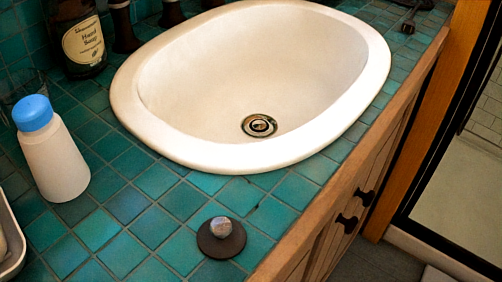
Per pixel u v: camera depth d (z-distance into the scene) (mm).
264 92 712
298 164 402
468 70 747
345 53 661
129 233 332
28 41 470
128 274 302
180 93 626
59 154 319
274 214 354
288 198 369
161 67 561
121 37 543
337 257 996
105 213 345
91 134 423
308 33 699
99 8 549
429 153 942
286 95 708
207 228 332
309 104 689
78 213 342
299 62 736
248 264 315
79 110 455
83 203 351
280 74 744
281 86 725
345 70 669
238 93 704
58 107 458
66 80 502
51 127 309
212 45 651
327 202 366
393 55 585
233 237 326
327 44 686
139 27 619
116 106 446
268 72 745
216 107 671
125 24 533
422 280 1109
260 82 730
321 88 712
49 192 337
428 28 671
